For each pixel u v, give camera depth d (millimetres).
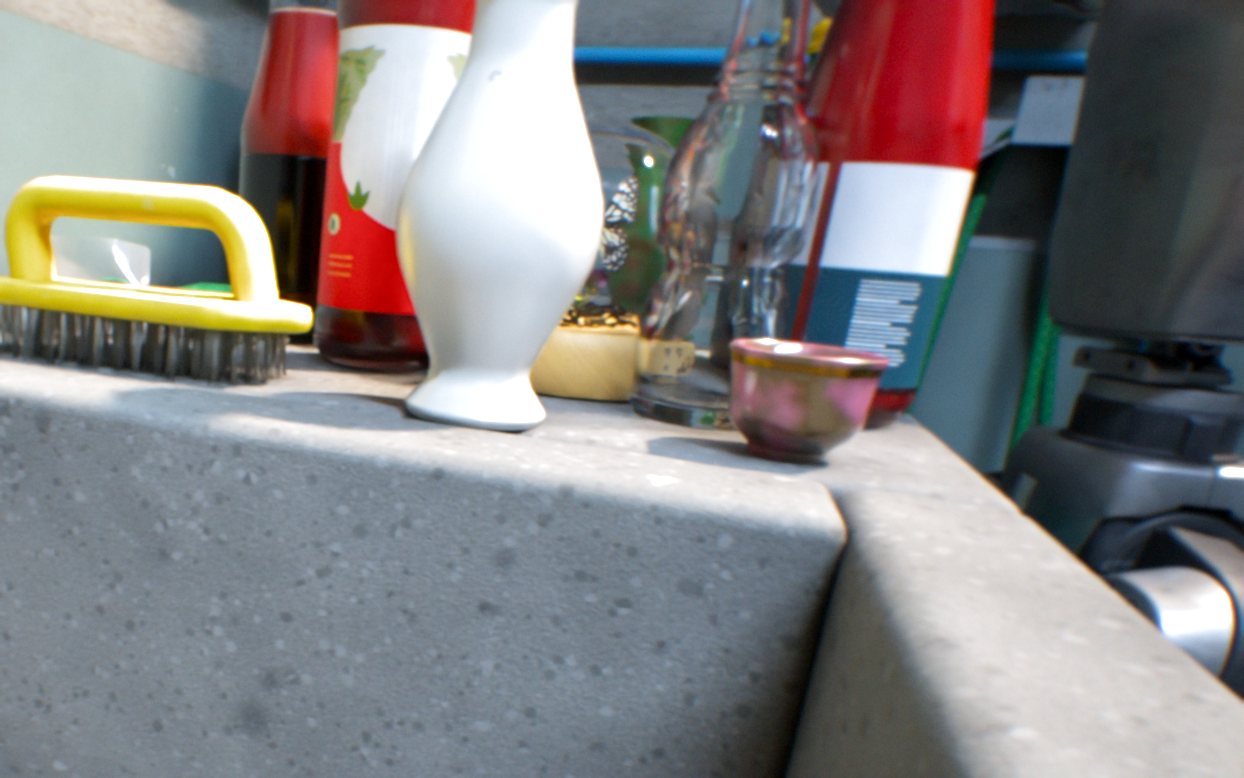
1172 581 552
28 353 463
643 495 300
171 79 891
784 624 292
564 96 343
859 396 335
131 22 824
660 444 368
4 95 694
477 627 331
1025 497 669
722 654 301
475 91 344
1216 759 153
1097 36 632
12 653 420
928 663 190
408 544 333
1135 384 613
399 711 351
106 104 807
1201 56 540
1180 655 198
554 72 342
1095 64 629
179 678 387
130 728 404
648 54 1284
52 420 380
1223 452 604
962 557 250
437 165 348
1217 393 596
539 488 311
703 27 1285
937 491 328
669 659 308
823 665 279
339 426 355
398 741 355
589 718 323
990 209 1210
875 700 212
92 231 820
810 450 347
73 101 766
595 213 350
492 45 343
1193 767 150
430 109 451
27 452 389
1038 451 670
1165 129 564
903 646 204
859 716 224
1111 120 609
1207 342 566
